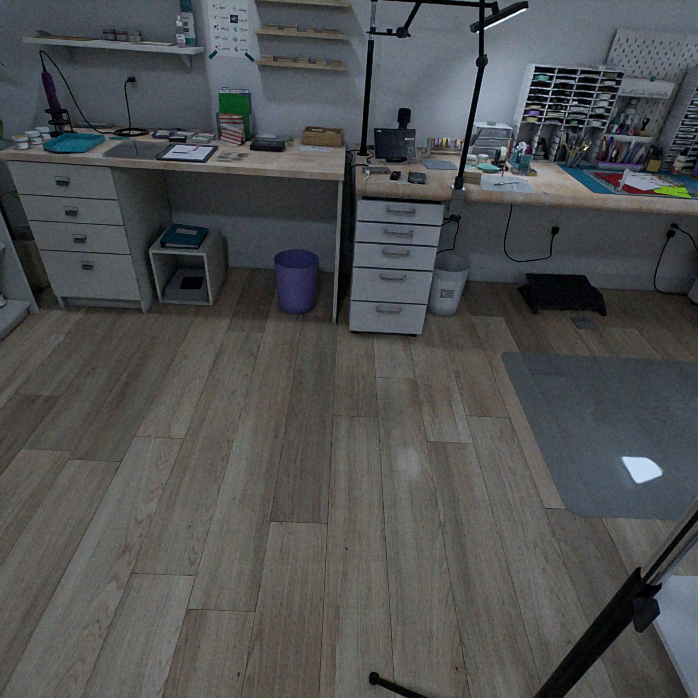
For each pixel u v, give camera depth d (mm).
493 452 1747
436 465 1681
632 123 2267
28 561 1312
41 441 1661
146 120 2369
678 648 929
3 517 1415
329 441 1743
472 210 2632
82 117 2363
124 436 1703
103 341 2158
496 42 2165
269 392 1943
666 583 1038
